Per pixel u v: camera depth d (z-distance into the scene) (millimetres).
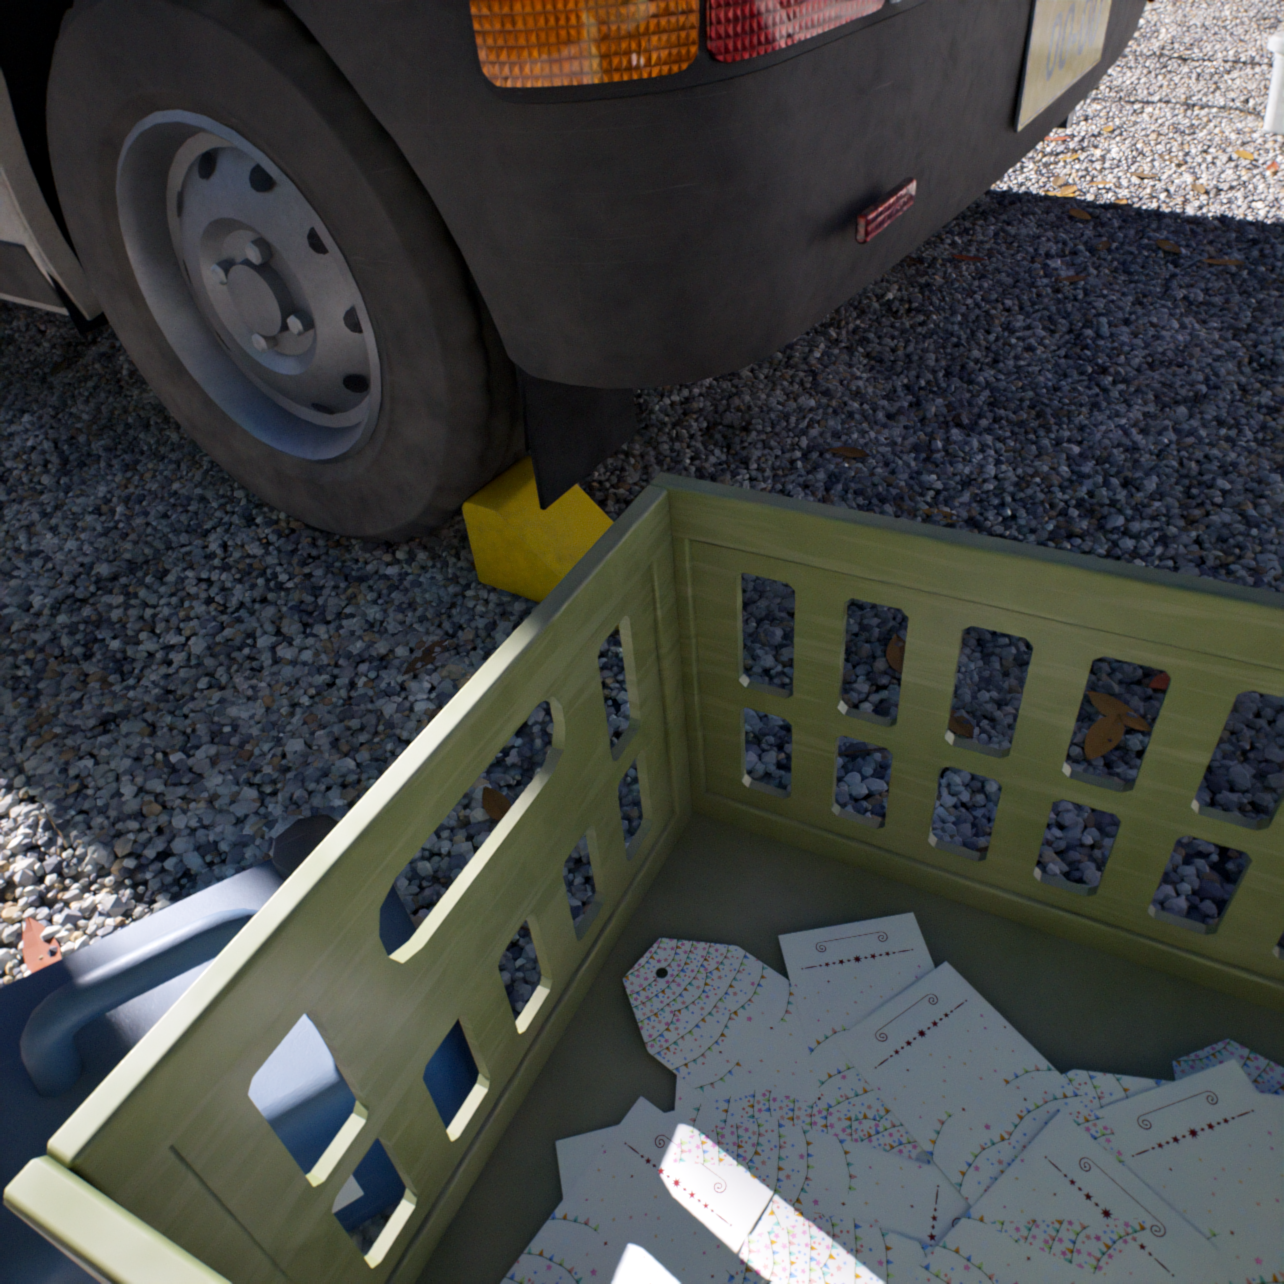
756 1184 357
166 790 828
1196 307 1386
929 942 429
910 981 410
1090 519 1045
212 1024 223
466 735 289
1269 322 1329
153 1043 216
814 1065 388
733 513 368
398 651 942
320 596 1052
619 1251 345
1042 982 410
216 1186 243
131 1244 185
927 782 410
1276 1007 392
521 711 314
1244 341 1311
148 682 951
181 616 1020
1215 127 2026
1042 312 1412
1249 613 299
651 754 431
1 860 790
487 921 334
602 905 423
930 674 375
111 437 1345
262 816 800
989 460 1120
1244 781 746
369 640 964
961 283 1523
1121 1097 365
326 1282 299
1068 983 409
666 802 463
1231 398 1191
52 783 851
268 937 235
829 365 1341
